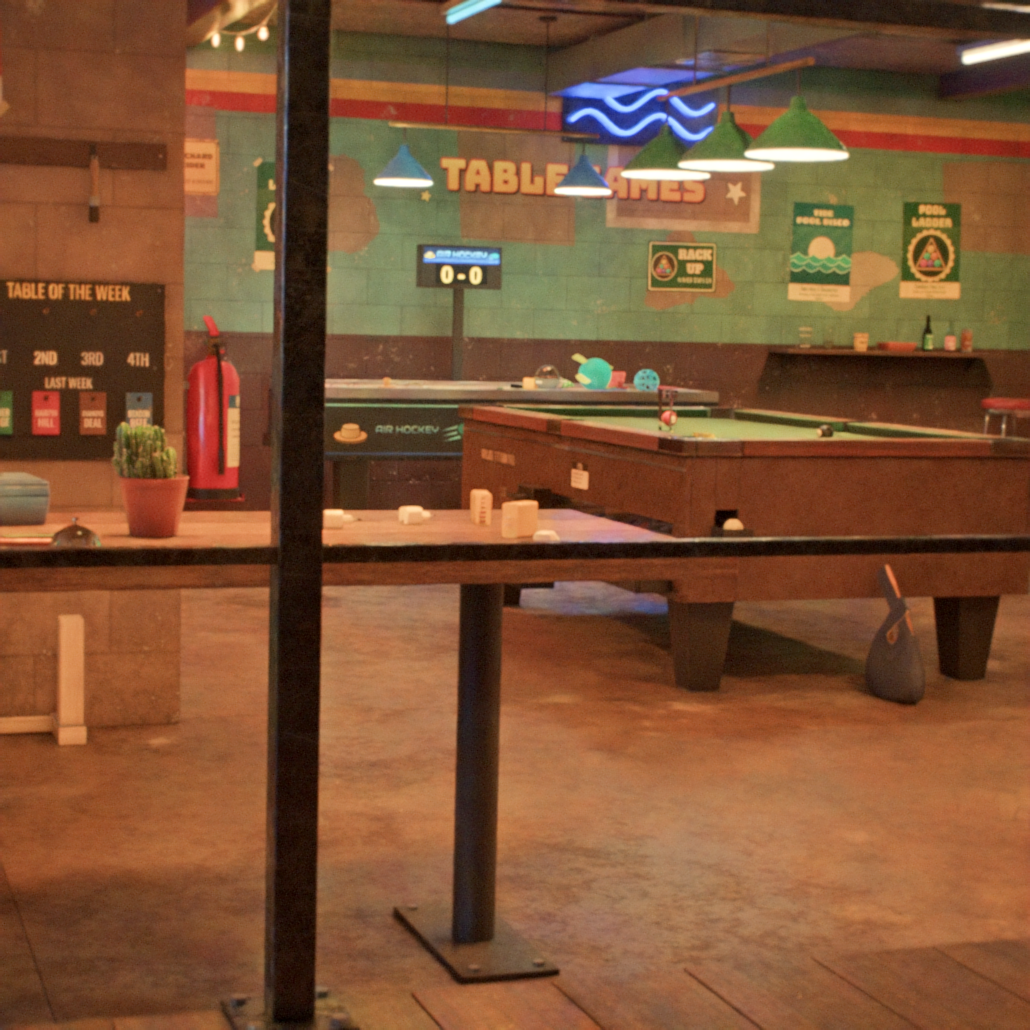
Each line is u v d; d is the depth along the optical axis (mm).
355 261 11482
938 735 5719
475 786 3636
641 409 8299
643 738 5573
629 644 7211
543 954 3604
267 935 1708
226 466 5598
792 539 1820
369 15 10733
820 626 7769
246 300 11299
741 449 6126
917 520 6374
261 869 4154
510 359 11846
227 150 11182
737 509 6165
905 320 12683
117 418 5463
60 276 5391
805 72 12289
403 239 11562
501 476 7730
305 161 1630
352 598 8216
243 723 5639
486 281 11243
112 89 5388
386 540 3447
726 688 6379
